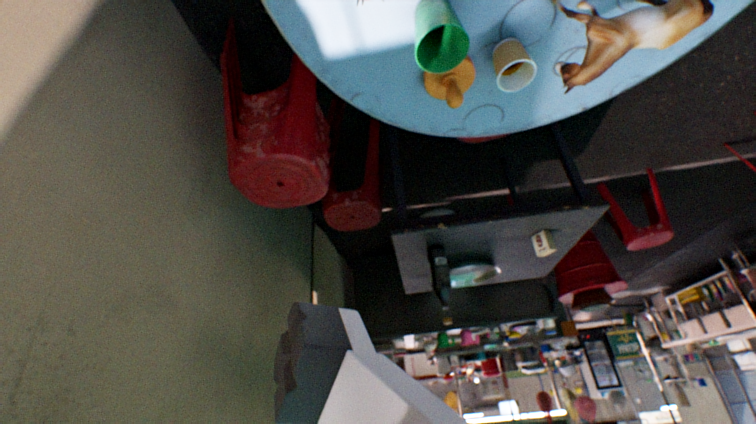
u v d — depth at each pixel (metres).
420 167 2.088
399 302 2.782
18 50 0.641
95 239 0.751
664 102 1.780
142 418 0.792
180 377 0.925
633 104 1.772
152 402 0.825
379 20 0.508
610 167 2.280
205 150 1.178
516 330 2.907
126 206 0.838
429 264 1.257
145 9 0.990
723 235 3.649
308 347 0.060
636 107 1.794
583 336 8.940
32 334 0.608
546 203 1.199
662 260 4.256
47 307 0.639
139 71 0.938
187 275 1.007
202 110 1.195
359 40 0.533
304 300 1.965
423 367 9.290
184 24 1.168
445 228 1.159
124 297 0.789
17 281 0.594
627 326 9.466
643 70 0.637
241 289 1.324
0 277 0.567
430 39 0.516
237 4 1.165
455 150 1.974
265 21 1.225
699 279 5.322
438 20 0.435
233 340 1.214
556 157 2.124
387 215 2.582
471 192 2.401
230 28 1.169
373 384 0.058
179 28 1.137
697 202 2.879
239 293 1.302
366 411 0.059
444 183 2.268
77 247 0.710
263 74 1.416
